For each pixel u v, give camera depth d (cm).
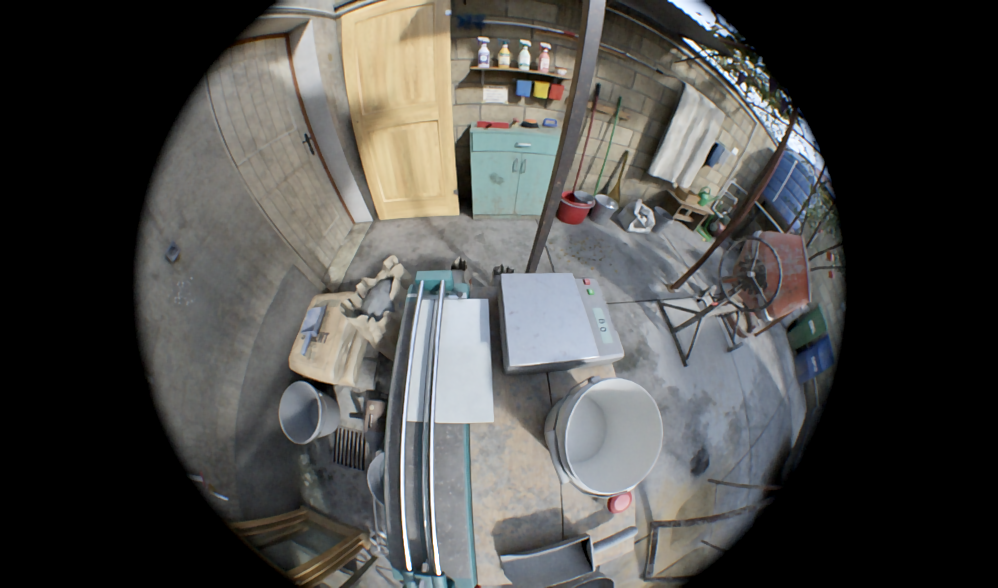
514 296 43.3
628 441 26.9
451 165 153.1
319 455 67.0
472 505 26.0
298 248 111.3
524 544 20.0
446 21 63.3
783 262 35.2
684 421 79.1
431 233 173.9
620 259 162.1
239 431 32.5
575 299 43.2
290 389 70.3
